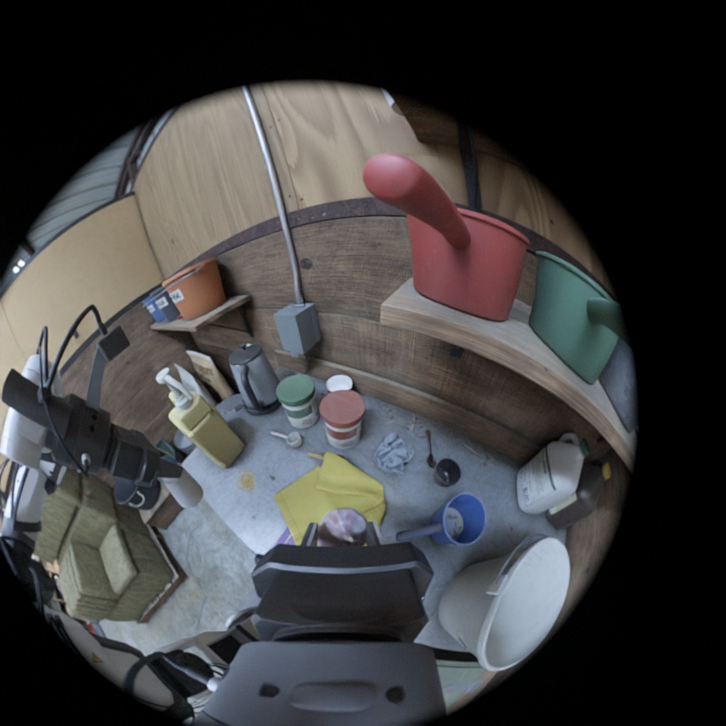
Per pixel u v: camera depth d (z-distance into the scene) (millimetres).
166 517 1209
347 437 499
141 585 590
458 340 124
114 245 474
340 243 351
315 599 65
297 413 566
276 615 54
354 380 653
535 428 286
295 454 572
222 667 137
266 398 664
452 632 117
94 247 348
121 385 993
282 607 59
